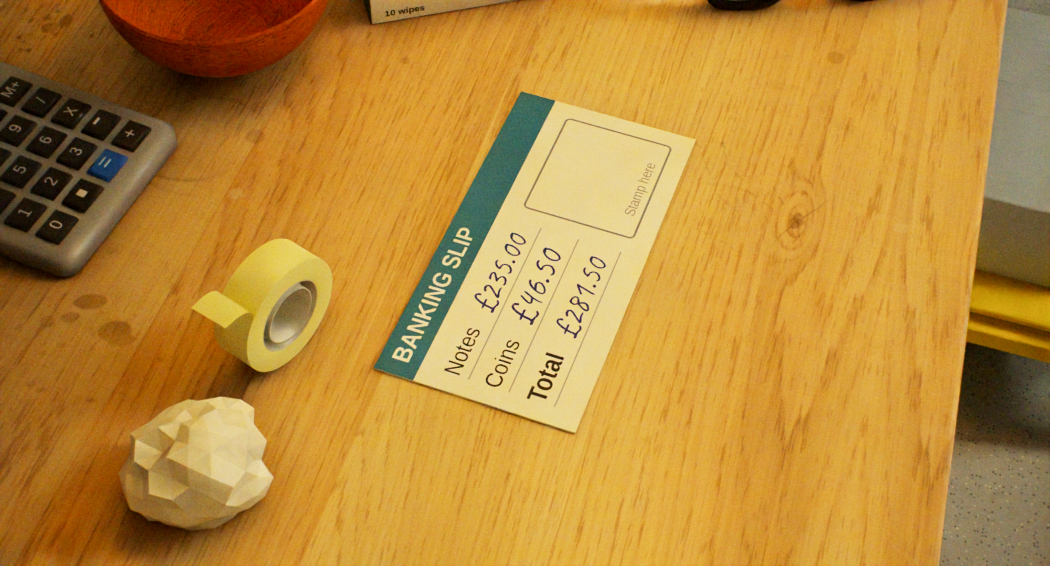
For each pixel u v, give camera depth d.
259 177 0.728
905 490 0.625
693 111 0.766
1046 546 1.449
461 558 0.599
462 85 0.774
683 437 0.639
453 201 0.722
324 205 0.718
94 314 0.672
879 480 0.628
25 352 0.657
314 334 0.668
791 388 0.657
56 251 0.678
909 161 0.748
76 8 0.803
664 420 0.644
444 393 0.650
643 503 0.617
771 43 0.801
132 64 0.776
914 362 0.668
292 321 0.653
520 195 0.724
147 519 0.600
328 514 0.610
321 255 0.698
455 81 0.775
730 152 0.748
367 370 0.656
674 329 0.676
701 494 0.621
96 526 0.603
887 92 0.780
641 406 0.648
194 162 0.733
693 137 0.754
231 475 0.579
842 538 0.610
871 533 0.611
